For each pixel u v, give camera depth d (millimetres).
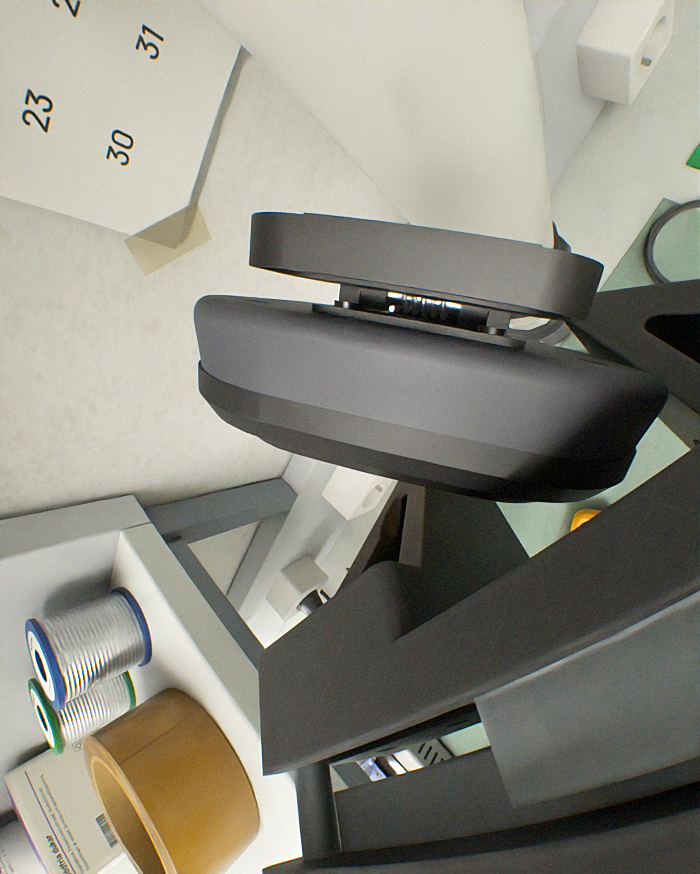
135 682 248
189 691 201
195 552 369
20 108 103
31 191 121
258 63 149
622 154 322
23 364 159
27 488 197
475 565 55
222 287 211
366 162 115
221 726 186
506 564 63
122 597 226
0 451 174
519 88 99
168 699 197
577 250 357
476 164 114
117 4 102
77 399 189
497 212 145
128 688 250
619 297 57
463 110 92
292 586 471
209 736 181
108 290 168
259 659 55
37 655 196
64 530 205
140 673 239
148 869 173
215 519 298
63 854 252
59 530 204
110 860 265
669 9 209
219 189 175
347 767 197
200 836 151
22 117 105
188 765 166
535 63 222
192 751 172
